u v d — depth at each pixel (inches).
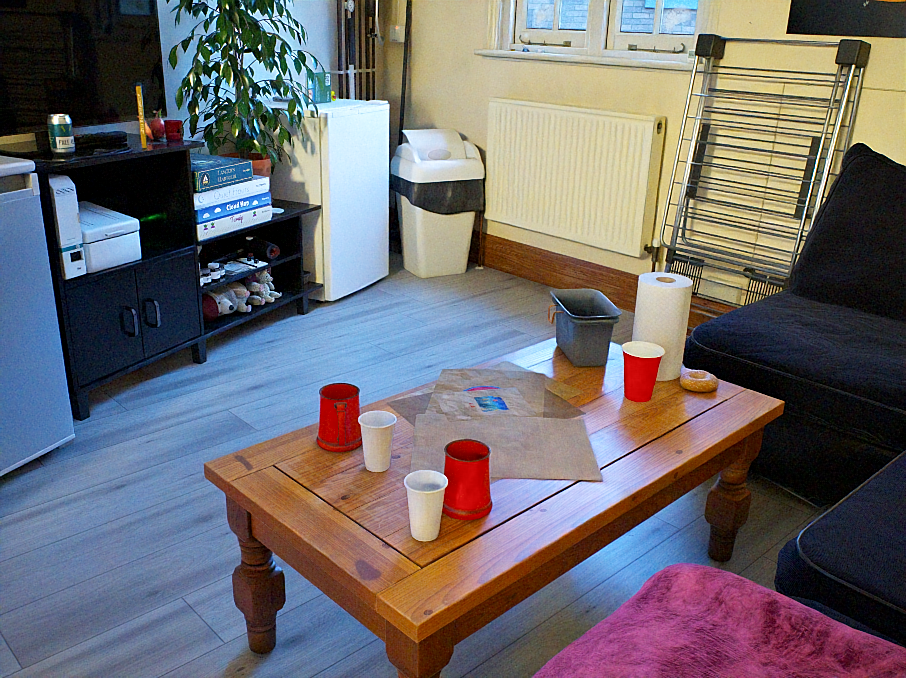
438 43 168.51
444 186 156.46
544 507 56.99
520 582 54.27
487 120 163.37
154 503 85.81
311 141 136.15
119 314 104.50
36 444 89.53
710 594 45.25
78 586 73.18
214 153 135.87
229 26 117.04
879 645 40.76
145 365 109.56
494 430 66.96
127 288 104.89
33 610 70.11
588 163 143.03
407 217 160.94
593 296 84.77
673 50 132.69
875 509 58.64
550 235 158.10
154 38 113.56
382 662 65.67
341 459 62.22
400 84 179.63
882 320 97.91
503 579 50.30
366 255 150.99
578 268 153.99
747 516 78.49
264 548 62.69
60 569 75.31
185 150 109.55
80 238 97.72
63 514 83.47
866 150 103.46
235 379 115.32
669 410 71.80
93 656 65.35
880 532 55.29
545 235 159.01
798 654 40.96
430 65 171.60
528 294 155.04
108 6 106.05
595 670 40.73
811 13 112.19
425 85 174.01
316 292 145.23
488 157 159.52
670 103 133.49
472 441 56.53
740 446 73.52
